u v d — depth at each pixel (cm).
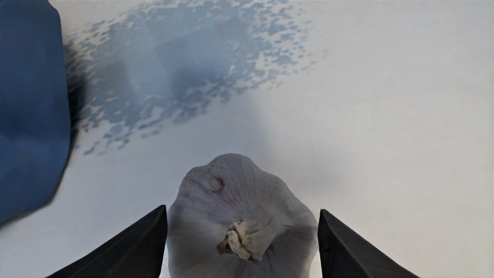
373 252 9.4
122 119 18.3
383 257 9.1
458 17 20.1
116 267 8.4
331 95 18.4
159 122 18.1
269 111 18.2
